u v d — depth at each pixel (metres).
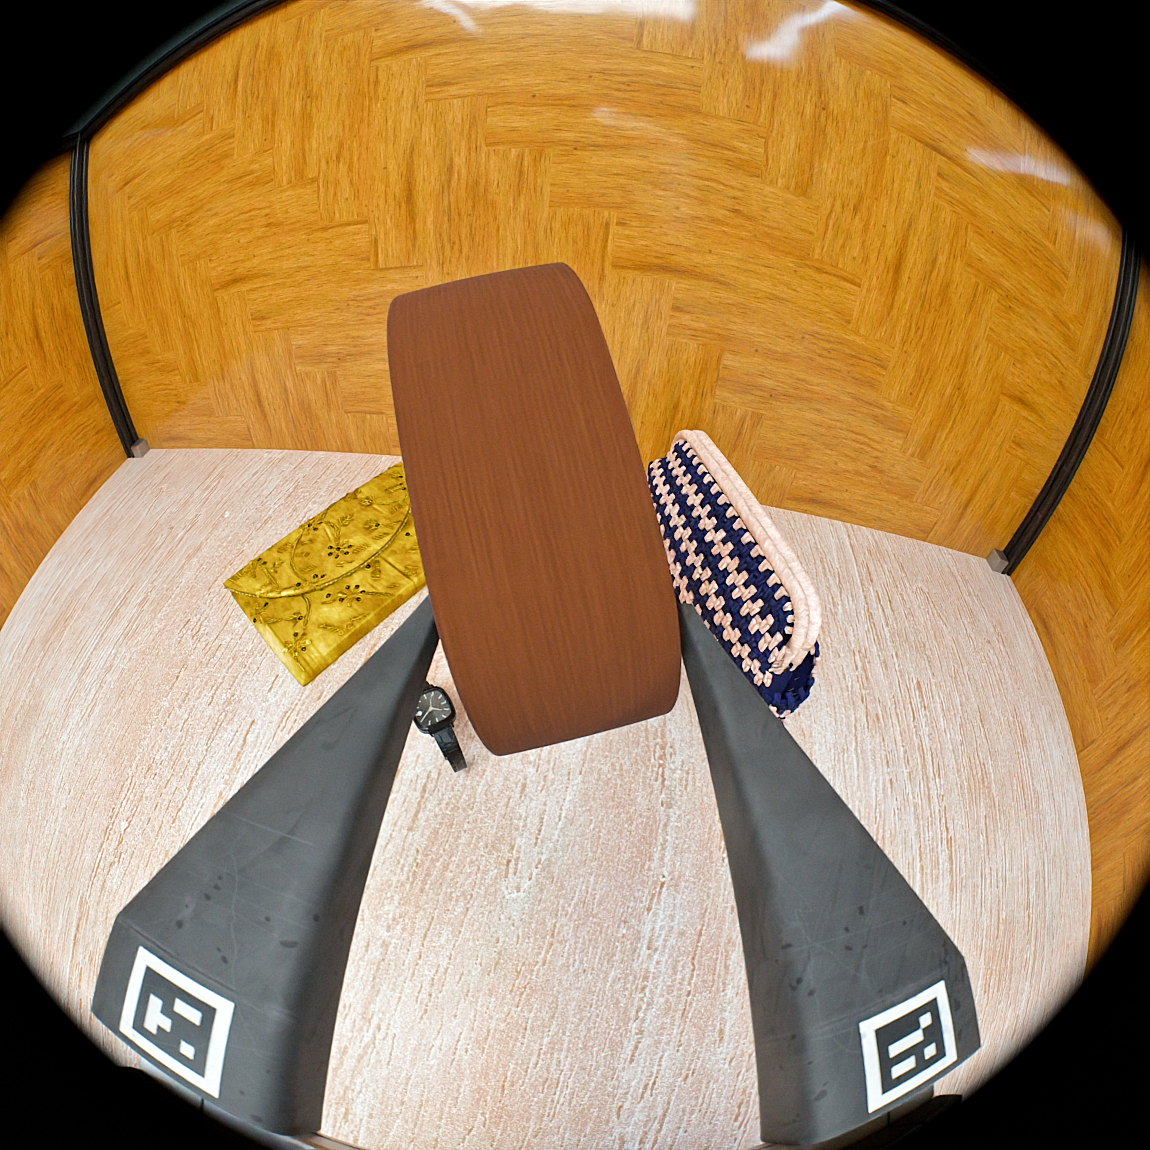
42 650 0.305
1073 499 0.359
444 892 0.254
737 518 0.336
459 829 0.287
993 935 0.175
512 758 0.329
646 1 0.149
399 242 0.376
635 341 0.438
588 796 0.312
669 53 0.199
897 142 0.200
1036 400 0.336
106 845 0.200
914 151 0.199
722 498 0.348
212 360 0.481
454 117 0.271
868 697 0.372
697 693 0.104
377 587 0.411
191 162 0.251
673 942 0.236
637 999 0.206
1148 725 0.152
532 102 0.259
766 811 0.067
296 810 0.058
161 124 0.178
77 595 0.373
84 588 0.383
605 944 0.236
